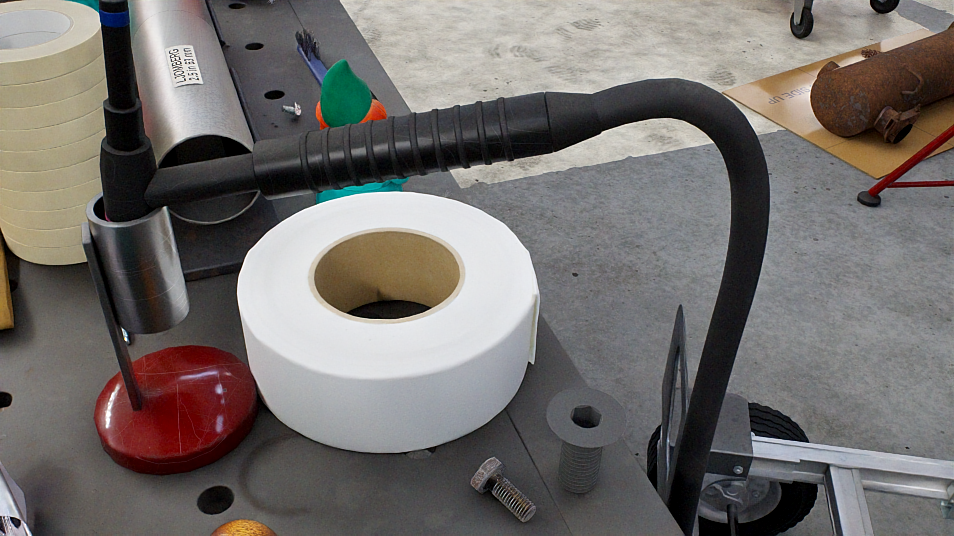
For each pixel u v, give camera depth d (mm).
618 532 415
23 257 564
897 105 2448
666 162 2375
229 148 612
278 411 459
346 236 502
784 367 1771
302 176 363
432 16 3110
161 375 464
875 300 1941
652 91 348
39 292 541
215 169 370
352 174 362
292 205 620
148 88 587
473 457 448
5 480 382
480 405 452
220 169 370
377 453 449
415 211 523
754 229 388
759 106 2622
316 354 426
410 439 444
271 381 447
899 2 3299
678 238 2106
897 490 1243
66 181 530
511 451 452
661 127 2524
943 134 2108
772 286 1972
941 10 3247
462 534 412
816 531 1469
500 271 479
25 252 559
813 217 2186
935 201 2253
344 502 425
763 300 1933
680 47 2949
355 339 434
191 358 474
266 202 608
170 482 432
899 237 2127
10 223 548
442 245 498
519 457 449
